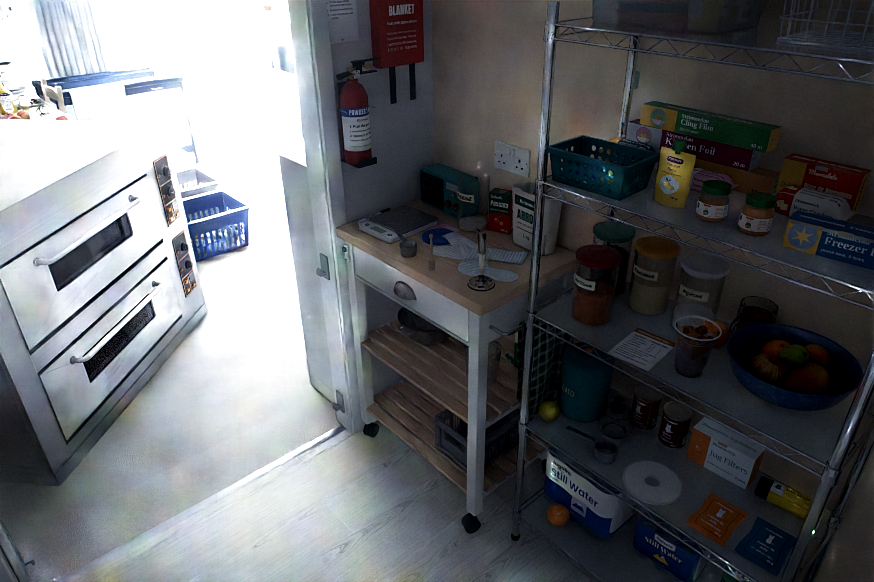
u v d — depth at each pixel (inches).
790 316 58.39
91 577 77.18
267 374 112.56
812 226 43.54
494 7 72.18
